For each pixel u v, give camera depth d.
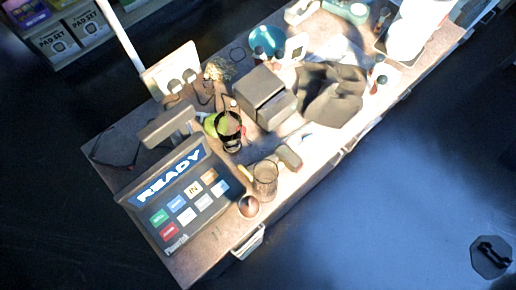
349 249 1.787
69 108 2.158
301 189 1.405
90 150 1.049
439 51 1.206
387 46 1.137
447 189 1.922
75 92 2.209
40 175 1.968
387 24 1.261
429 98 2.178
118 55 2.335
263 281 1.723
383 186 1.931
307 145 1.053
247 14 2.489
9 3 1.856
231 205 0.955
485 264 1.747
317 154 1.040
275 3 2.535
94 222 1.852
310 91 1.135
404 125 2.096
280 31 1.231
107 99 2.185
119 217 1.863
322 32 1.246
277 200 0.980
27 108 2.159
